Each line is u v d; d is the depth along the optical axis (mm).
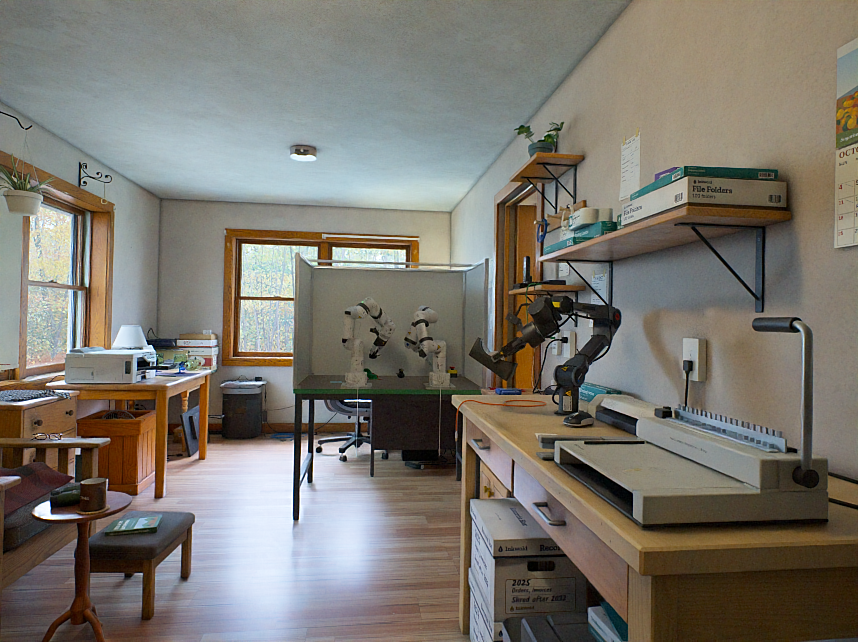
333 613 2217
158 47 2426
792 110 1247
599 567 936
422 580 2514
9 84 2851
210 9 2117
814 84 1187
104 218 4407
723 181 1227
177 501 3518
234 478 4043
